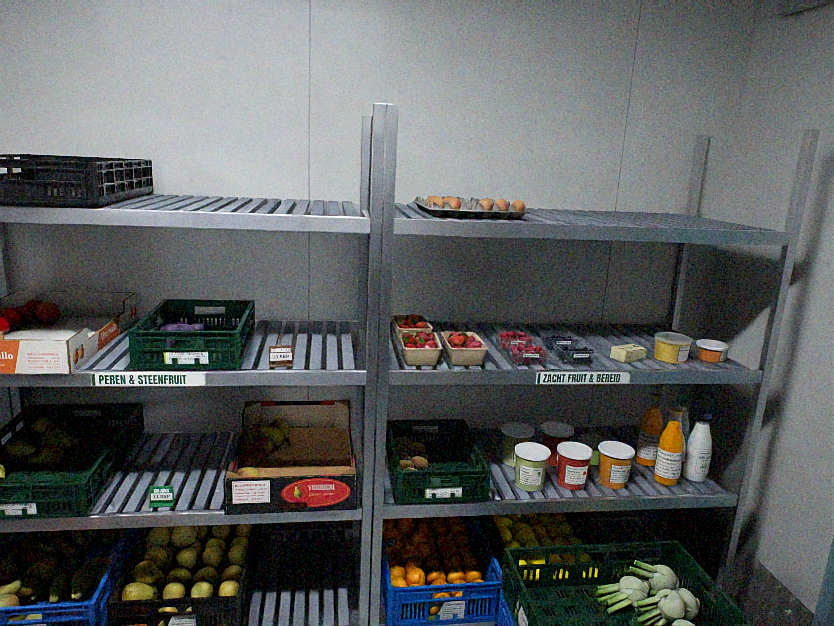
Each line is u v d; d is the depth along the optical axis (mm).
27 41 2015
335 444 2342
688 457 2197
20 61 2027
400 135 2249
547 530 2554
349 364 1882
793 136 2122
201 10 2061
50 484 1773
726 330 2465
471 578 2243
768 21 2249
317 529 2587
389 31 2155
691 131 2392
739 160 2399
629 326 2490
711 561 2542
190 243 2244
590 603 1978
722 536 2474
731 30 2315
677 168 2422
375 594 2027
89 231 2187
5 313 2025
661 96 2342
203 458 2199
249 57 2116
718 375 1998
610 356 2068
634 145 2375
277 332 2175
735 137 2422
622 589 1973
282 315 2357
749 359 2329
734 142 2426
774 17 2219
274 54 2124
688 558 2000
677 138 2391
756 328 2293
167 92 2109
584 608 1955
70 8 2008
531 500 2033
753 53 2326
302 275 2329
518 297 2467
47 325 2110
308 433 2422
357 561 2441
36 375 1705
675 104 2357
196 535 2303
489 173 2327
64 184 1589
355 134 2227
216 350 1759
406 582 2106
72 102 2078
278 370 1807
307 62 2145
